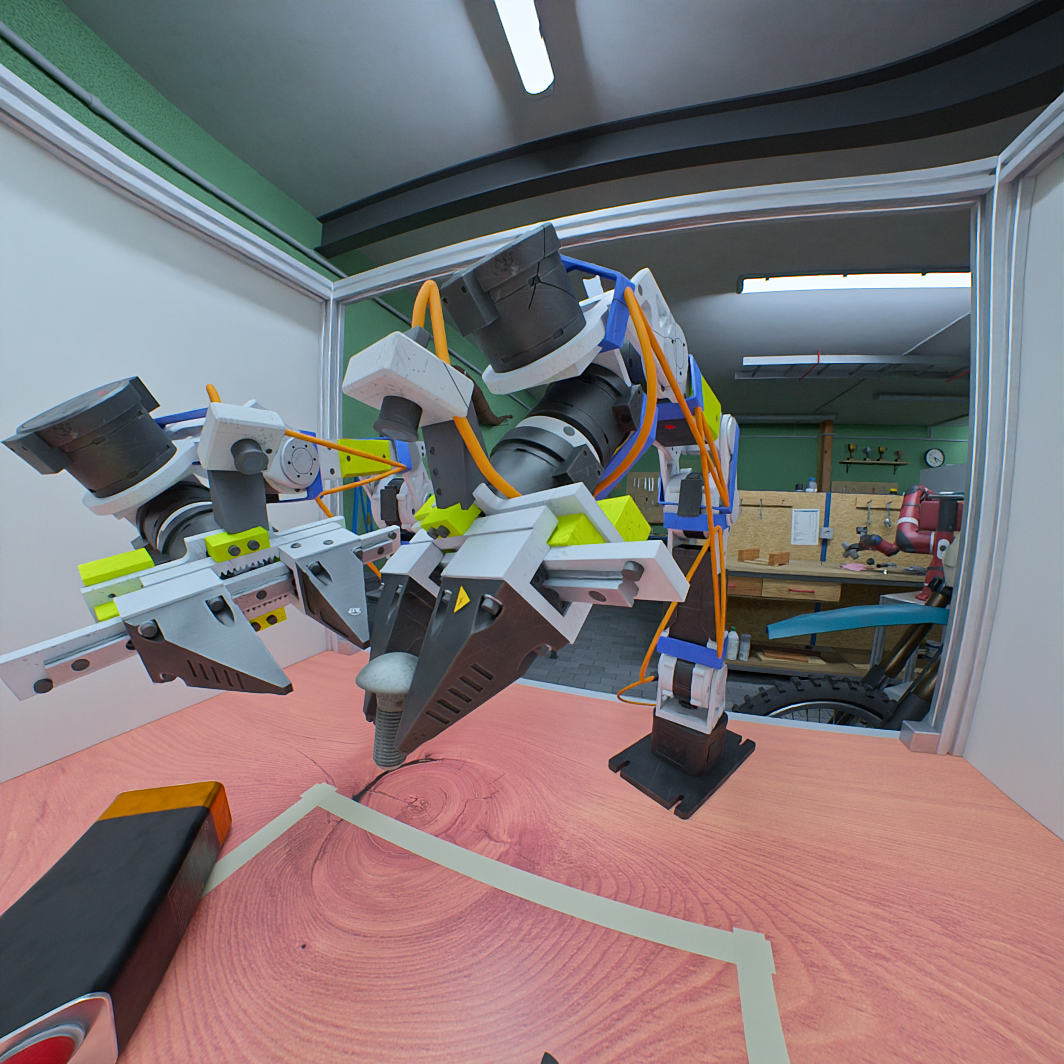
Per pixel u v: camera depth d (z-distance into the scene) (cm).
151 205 44.3
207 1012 19.8
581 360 17.8
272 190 122.0
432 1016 20.9
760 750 51.7
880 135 83.7
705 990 22.5
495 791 44.2
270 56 79.7
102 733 44.7
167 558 19.0
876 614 93.8
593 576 10.9
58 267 37.7
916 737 47.8
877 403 374.7
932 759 45.9
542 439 17.7
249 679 14.2
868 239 141.4
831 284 169.5
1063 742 32.4
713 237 155.1
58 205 37.1
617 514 14.0
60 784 36.3
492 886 31.5
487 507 15.5
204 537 17.7
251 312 63.0
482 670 12.2
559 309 16.3
